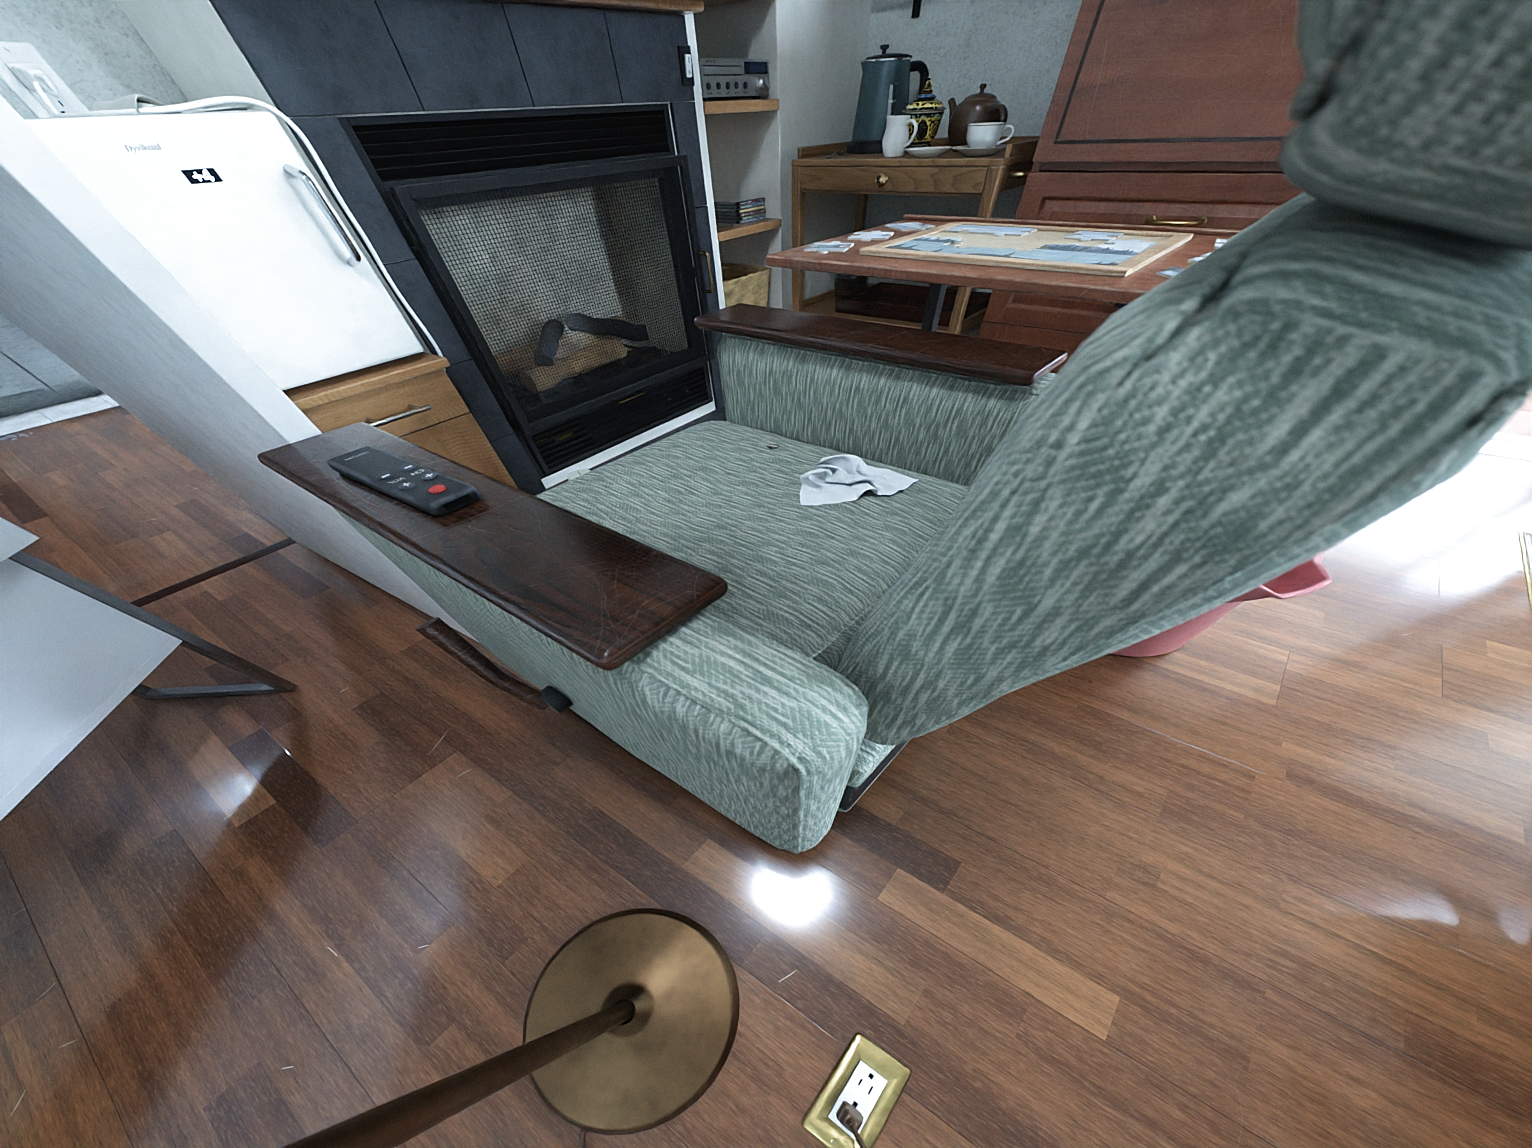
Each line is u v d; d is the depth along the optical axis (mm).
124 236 411
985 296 1754
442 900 735
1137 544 174
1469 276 120
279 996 661
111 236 407
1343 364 122
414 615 1166
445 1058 611
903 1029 614
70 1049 631
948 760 860
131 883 769
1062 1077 579
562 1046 418
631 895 731
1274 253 132
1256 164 1070
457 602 539
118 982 679
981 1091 573
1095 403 160
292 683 1015
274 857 788
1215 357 132
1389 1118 546
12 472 1757
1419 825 757
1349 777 813
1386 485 133
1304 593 738
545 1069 585
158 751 933
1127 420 149
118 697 745
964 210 1691
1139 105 1081
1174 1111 556
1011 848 756
